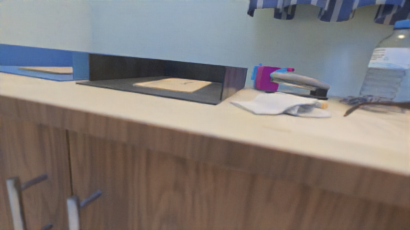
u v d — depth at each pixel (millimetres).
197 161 222
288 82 497
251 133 197
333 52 623
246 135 190
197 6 702
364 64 608
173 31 748
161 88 384
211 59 734
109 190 273
